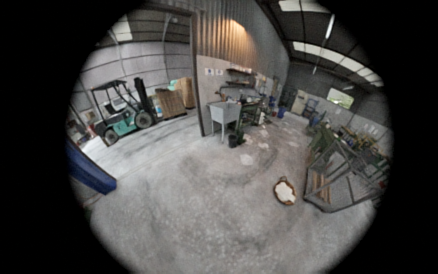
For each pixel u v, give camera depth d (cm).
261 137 222.0
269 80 306.7
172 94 259.7
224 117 149.0
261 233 62.3
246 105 180.7
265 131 251.7
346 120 282.4
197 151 166.7
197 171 129.3
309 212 70.6
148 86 436.4
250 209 87.1
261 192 105.6
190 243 49.9
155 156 143.6
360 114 165.9
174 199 88.0
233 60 154.0
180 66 527.6
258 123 271.0
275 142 206.8
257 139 213.0
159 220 61.1
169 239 47.4
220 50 119.0
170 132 221.6
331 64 180.9
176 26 216.8
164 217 66.0
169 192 94.2
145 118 224.3
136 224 45.1
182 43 396.2
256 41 149.0
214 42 100.7
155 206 73.2
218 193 103.6
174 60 458.7
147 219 56.3
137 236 34.7
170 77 527.7
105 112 245.5
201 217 76.2
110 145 144.4
